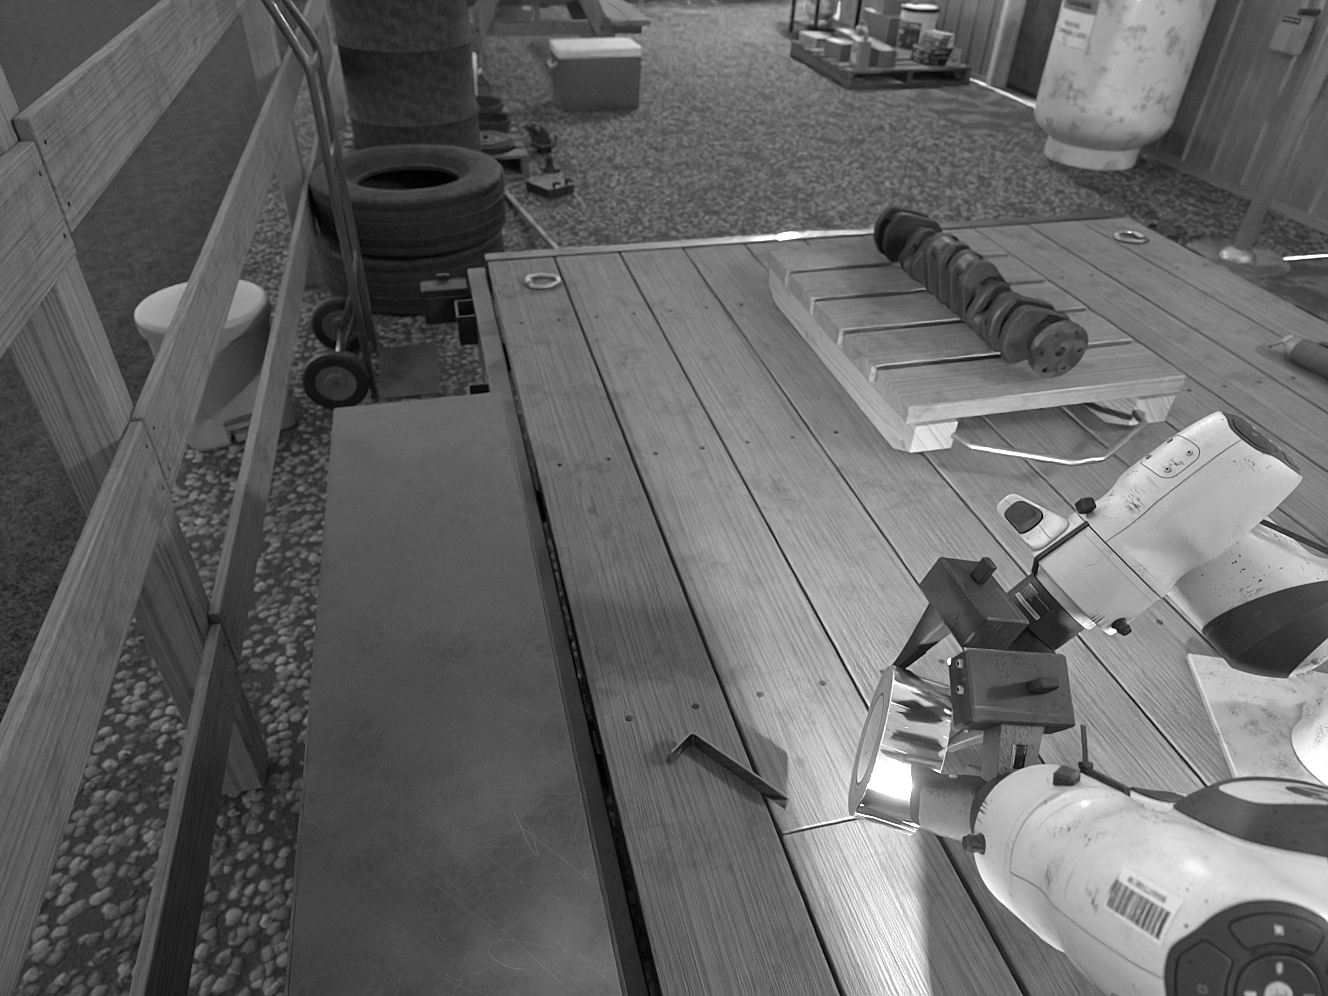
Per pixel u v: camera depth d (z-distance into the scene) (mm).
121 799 1700
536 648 990
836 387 1922
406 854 789
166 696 1902
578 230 4168
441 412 1383
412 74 3666
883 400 1744
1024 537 706
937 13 6894
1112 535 649
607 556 1456
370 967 710
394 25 3548
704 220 4317
